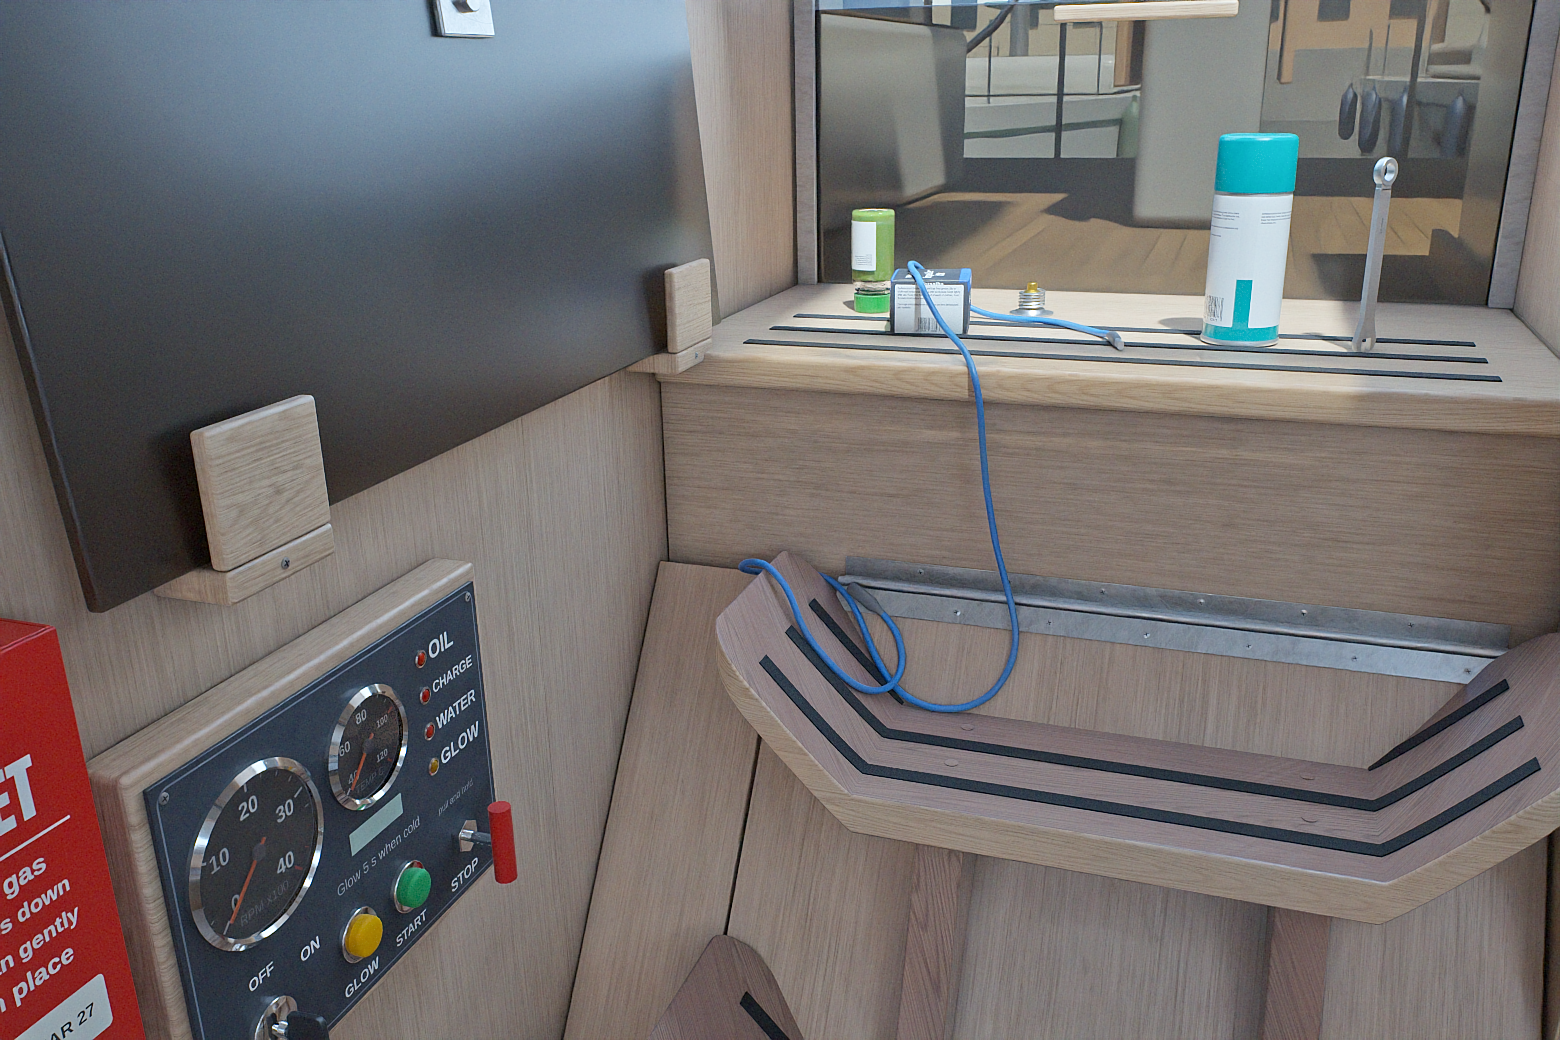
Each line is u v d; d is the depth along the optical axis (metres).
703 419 1.187
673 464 1.213
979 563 1.141
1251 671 1.045
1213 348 1.118
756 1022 1.040
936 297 1.190
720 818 1.138
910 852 1.083
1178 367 1.057
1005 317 1.266
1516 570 0.994
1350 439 1.005
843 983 1.069
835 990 1.069
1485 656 0.997
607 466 1.109
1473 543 0.998
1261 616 1.070
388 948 0.802
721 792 1.144
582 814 1.126
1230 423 1.031
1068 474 1.089
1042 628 1.101
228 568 0.623
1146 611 1.078
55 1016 0.557
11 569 0.571
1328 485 1.021
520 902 1.035
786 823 1.120
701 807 1.146
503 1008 1.025
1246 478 1.040
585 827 1.134
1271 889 0.888
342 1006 0.763
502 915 1.010
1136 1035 0.995
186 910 0.637
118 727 0.635
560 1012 1.121
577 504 1.064
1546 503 0.972
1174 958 1.003
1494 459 0.975
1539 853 0.952
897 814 0.971
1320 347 1.121
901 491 1.144
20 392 0.567
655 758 1.171
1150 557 1.087
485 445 0.925
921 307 1.195
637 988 1.117
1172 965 1.002
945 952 0.997
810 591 1.133
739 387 1.165
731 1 1.270
